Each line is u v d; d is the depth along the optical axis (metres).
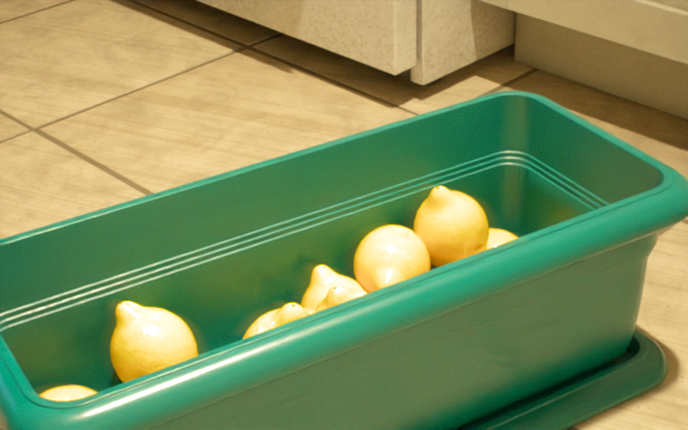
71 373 0.859
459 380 0.824
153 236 0.854
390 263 0.905
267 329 0.746
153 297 0.870
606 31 1.225
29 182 1.215
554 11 1.263
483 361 0.829
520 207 1.016
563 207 0.966
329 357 0.712
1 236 1.126
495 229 0.988
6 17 1.613
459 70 1.430
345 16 1.327
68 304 0.836
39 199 1.185
